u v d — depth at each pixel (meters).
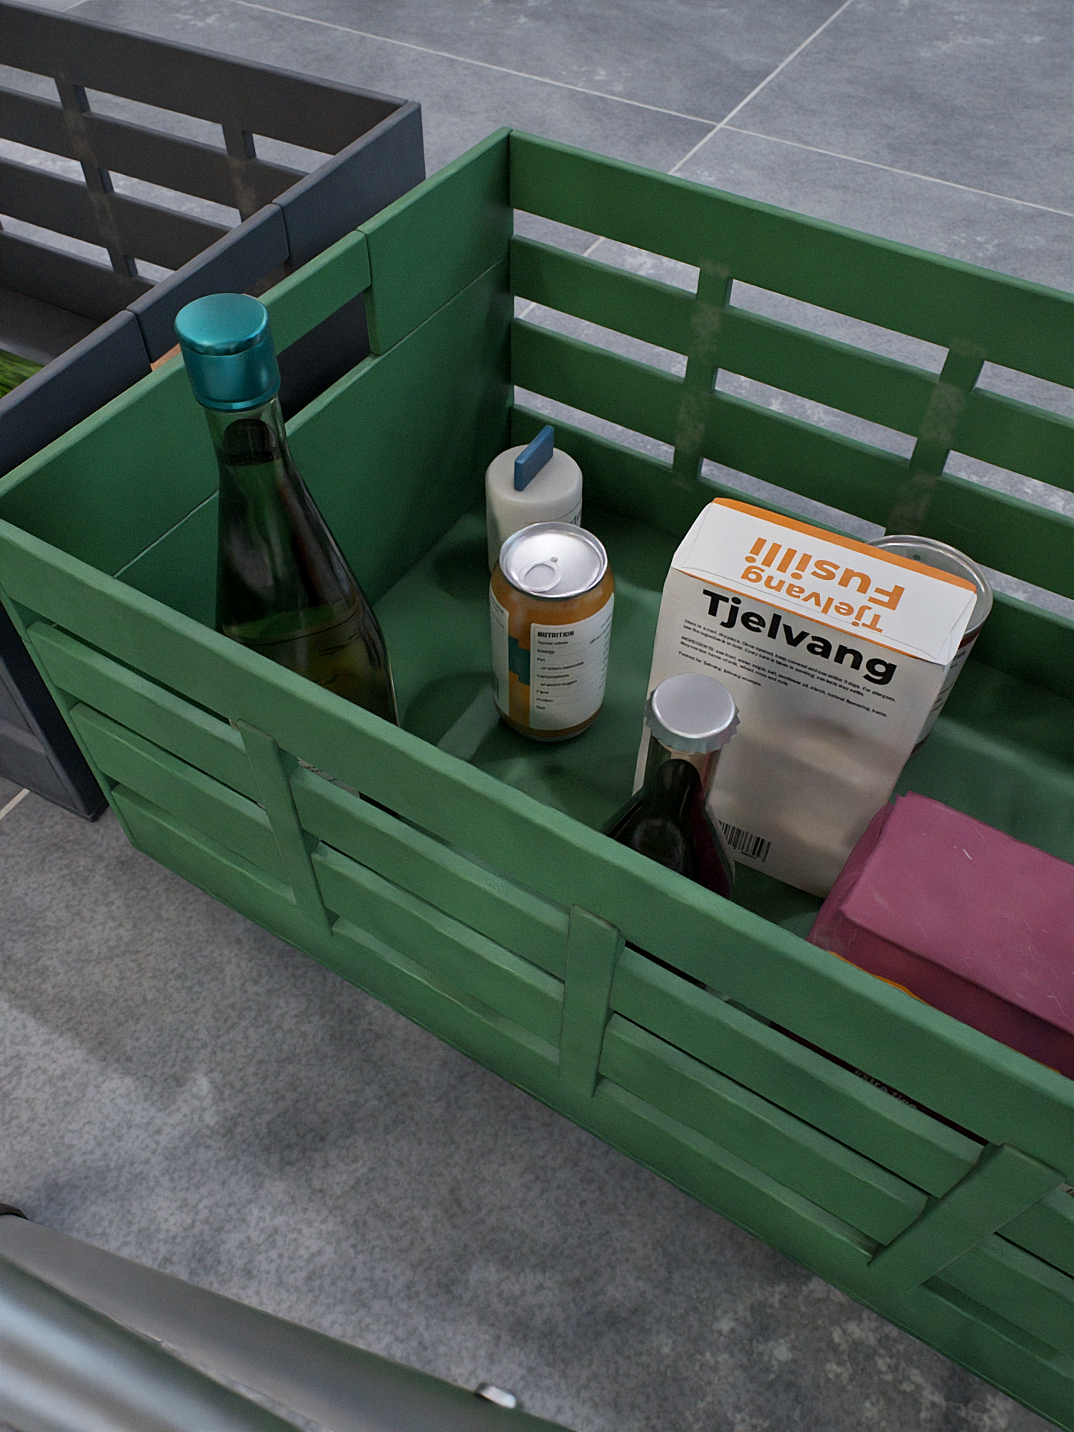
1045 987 0.362
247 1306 0.278
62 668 0.460
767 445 0.649
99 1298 0.335
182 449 0.488
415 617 0.694
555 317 0.917
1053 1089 0.278
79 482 0.445
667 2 1.342
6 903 0.575
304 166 1.075
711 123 1.142
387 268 0.561
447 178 0.572
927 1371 0.447
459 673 0.666
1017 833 0.599
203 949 0.560
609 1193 0.489
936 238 1.001
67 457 0.434
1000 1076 0.283
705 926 0.313
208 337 0.366
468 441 0.714
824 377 0.598
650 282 0.619
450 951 0.439
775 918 0.566
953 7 1.340
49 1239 0.391
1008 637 0.649
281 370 0.601
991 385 0.863
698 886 0.313
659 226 0.590
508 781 0.617
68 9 1.312
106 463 0.453
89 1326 0.153
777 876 0.577
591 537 0.566
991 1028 0.377
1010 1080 0.282
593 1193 0.489
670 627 0.479
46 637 0.450
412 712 0.647
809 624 0.439
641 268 0.965
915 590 0.448
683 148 1.106
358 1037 0.532
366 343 0.667
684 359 0.881
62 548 0.452
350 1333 0.454
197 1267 0.469
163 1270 0.468
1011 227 1.015
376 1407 0.214
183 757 0.454
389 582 0.703
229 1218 0.481
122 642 0.405
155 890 0.580
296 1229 0.478
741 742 0.511
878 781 0.486
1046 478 0.568
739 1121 0.397
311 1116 0.508
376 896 0.442
